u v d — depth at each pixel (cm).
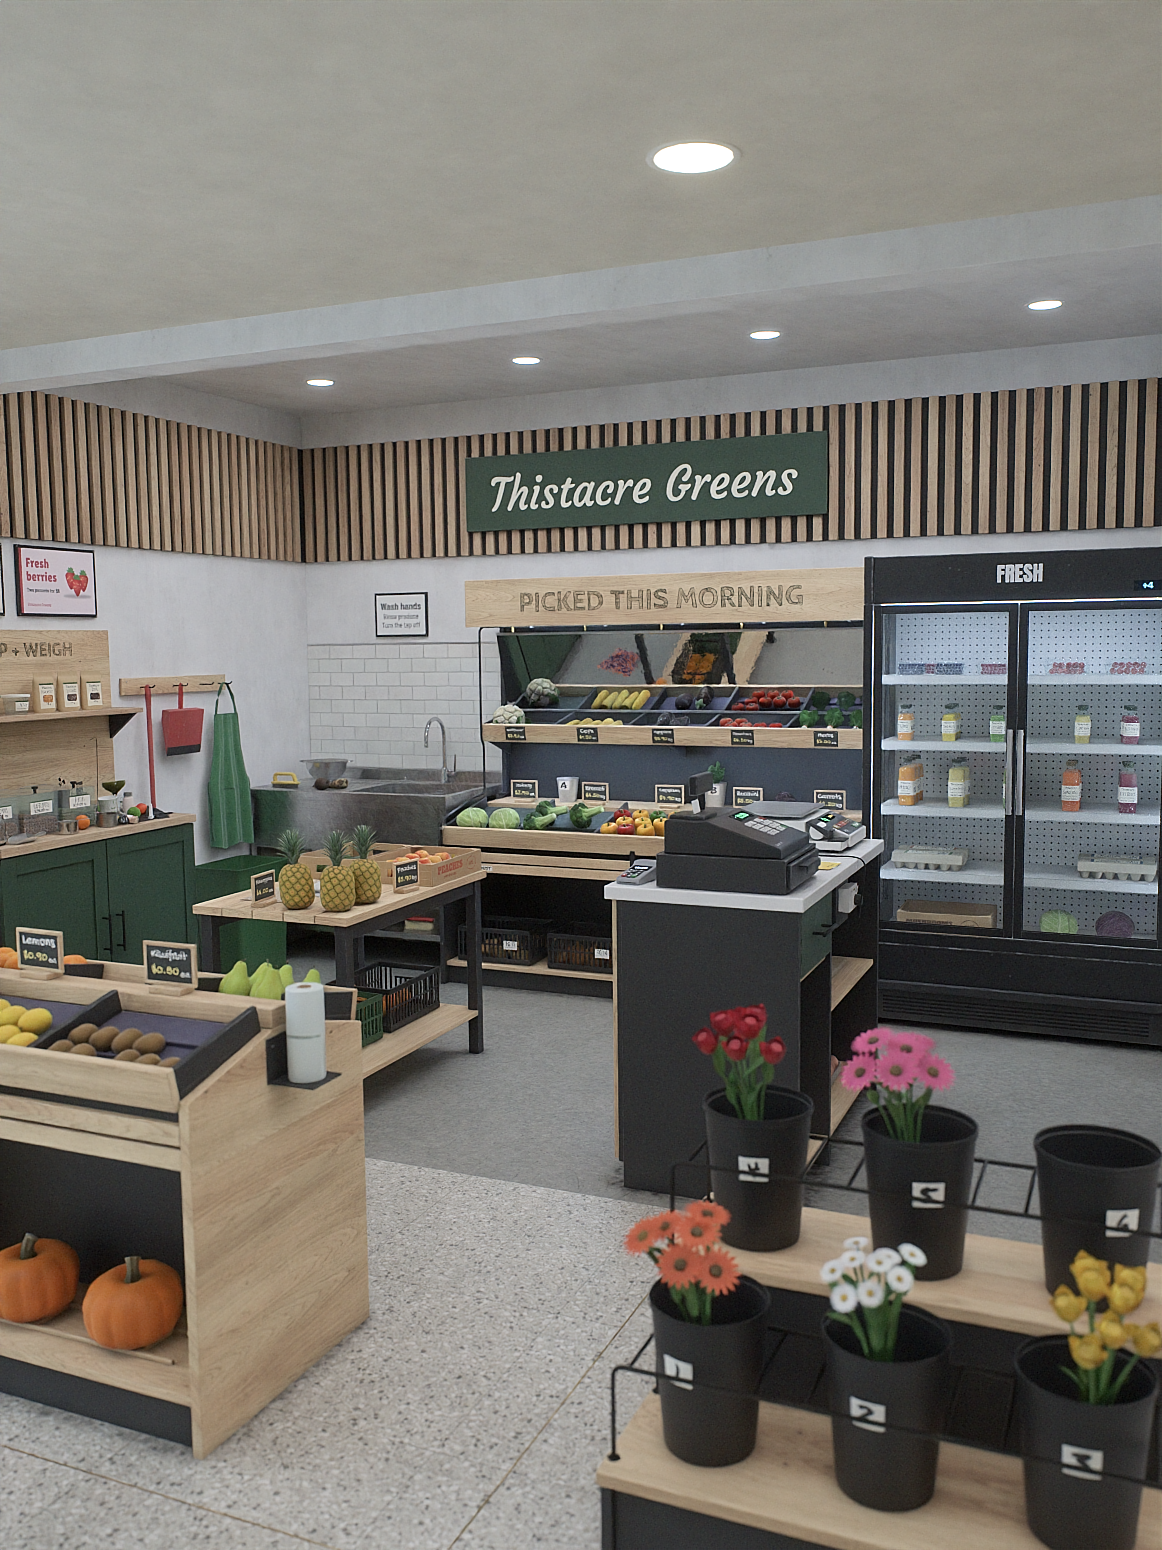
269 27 220.5
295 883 449.7
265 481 703.6
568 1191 396.9
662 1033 389.5
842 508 617.0
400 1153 428.2
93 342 438.4
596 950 613.2
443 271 365.7
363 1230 320.5
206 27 220.3
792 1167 252.9
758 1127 249.3
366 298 393.1
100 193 299.8
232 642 683.5
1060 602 521.0
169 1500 255.2
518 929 660.3
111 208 310.1
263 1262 284.4
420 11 215.6
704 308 365.9
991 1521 213.8
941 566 539.3
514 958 633.8
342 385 646.0
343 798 669.3
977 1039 542.4
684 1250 216.6
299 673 737.4
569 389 663.2
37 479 561.3
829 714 610.9
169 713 627.9
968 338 561.5
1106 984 527.0
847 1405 216.5
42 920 512.5
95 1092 268.4
